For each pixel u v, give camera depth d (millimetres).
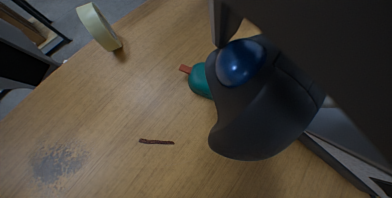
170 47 161
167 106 141
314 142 123
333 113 57
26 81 243
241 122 57
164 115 138
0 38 170
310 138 123
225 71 58
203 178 126
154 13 173
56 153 113
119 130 128
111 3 1238
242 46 51
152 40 161
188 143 134
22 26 739
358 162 96
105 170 116
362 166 96
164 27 168
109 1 1242
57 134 117
